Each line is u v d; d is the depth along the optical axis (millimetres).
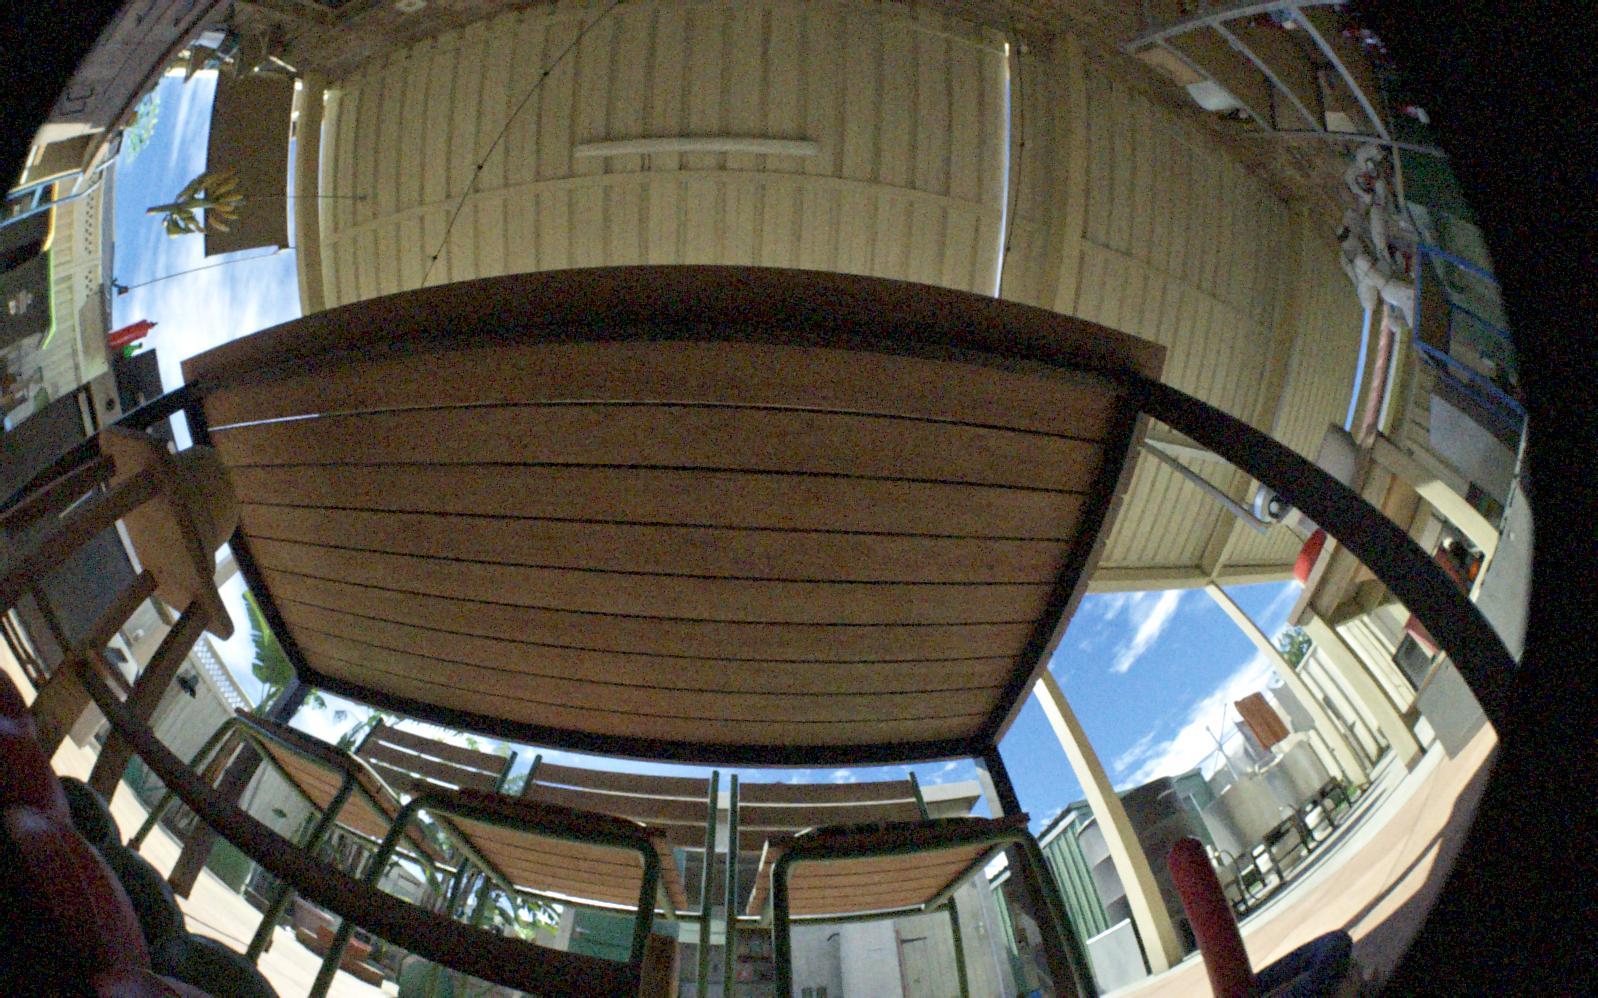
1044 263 2008
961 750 838
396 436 567
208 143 761
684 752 844
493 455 582
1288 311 1648
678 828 908
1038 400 527
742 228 2055
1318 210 1065
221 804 117
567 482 600
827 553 645
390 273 2084
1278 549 2832
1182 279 1921
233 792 511
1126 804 1405
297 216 1600
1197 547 2824
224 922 341
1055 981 384
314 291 1896
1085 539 599
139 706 219
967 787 4266
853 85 1668
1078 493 593
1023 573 658
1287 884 526
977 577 662
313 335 486
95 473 225
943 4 1300
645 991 108
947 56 1544
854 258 2106
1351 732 1462
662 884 590
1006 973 2546
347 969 864
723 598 686
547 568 670
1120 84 1375
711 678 771
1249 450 290
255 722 531
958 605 689
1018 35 1361
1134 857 1087
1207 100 782
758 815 964
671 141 1782
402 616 738
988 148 1761
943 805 4333
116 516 210
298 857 118
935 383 526
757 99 1731
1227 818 1239
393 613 736
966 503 602
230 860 1399
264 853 110
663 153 1874
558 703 825
